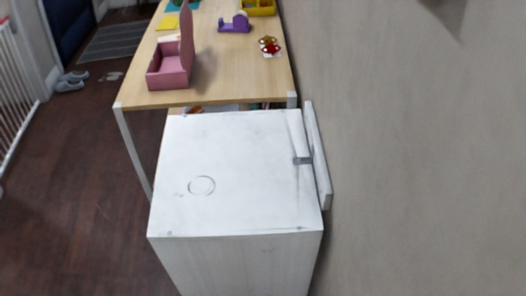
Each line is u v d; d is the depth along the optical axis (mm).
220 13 1526
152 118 2147
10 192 1707
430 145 293
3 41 1736
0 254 1411
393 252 385
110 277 1398
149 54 1284
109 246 1511
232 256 782
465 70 226
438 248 276
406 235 349
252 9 1464
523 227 165
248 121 957
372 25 417
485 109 206
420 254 312
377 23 399
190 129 937
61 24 2489
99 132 2065
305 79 1001
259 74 1167
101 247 1504
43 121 2158
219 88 1115
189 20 1137
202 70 1191
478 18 199
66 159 1902
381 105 414
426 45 283
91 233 1556
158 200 774
